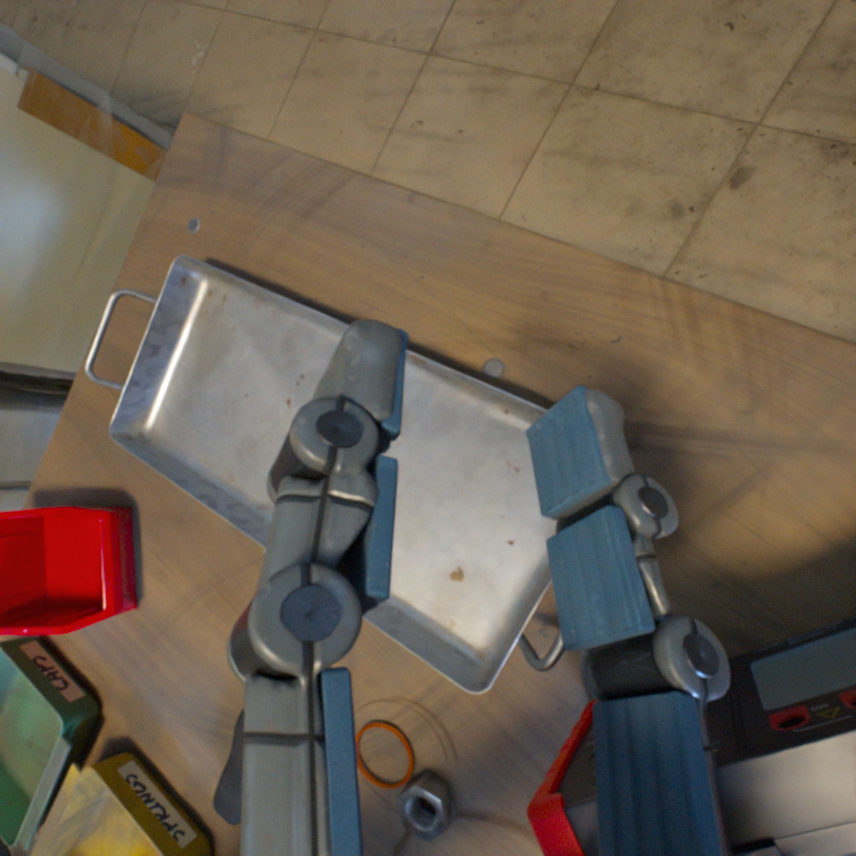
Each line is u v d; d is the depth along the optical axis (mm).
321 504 82
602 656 104
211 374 422
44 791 436
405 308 353
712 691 89
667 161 1083
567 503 119
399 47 1367
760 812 155
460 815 323
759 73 1019
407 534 343
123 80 1835
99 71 1893
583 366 303
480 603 320
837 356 253
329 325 369
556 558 115
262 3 1573
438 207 346
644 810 84
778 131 1002
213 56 1652
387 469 88
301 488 86
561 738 300
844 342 252
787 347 261
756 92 1020
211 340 424
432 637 324
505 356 323
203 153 440
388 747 346
